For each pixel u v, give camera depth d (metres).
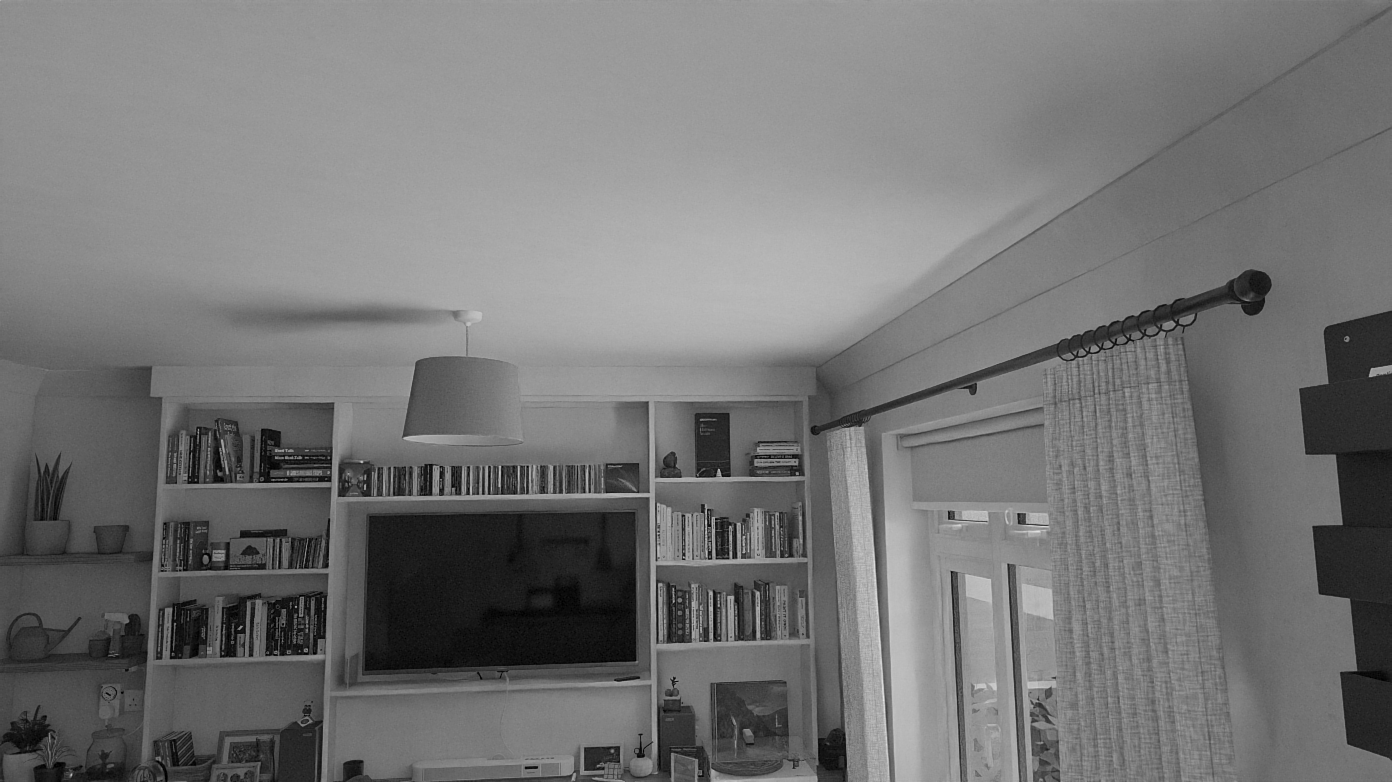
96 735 3.398
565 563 3.753
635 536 3.797
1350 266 1.217
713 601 3.839
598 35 1.081
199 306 2.525
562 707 3.693
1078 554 1.682
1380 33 1.073
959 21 1.062
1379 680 1.097
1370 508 1.172
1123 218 1.679
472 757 3.633
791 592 3.949
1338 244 1.237
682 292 2.441
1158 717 1.431
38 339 2.985
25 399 3.652
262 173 1.516
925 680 3.213
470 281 2.284
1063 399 1.706
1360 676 1.123
